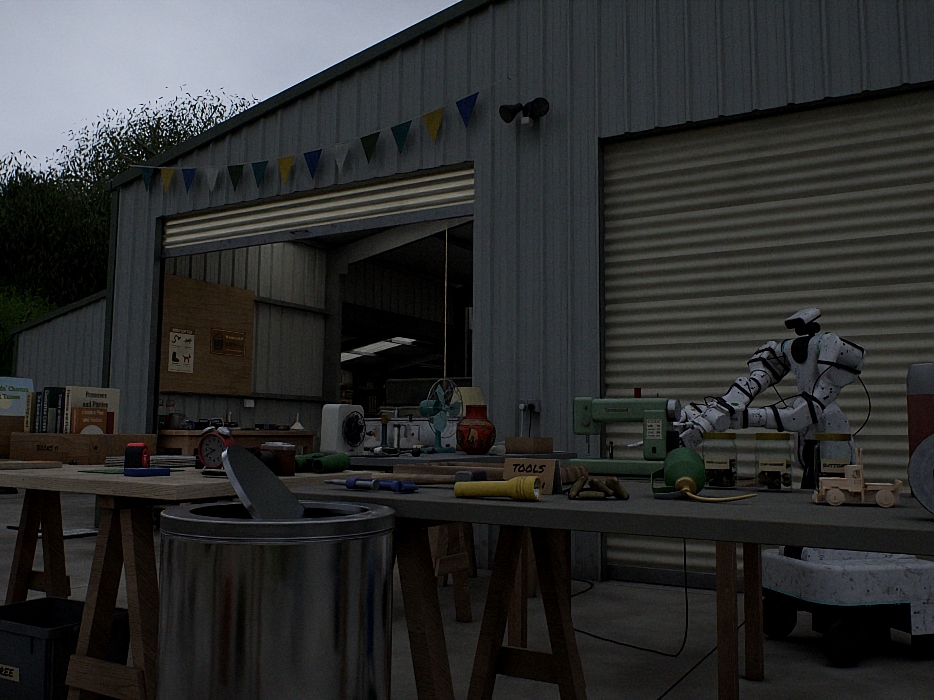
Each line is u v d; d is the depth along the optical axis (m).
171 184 7.191
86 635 2.028
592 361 5.075
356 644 1.248
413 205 5.976
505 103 5.558
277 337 9.299
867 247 4.447
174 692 1.215
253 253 9.032
